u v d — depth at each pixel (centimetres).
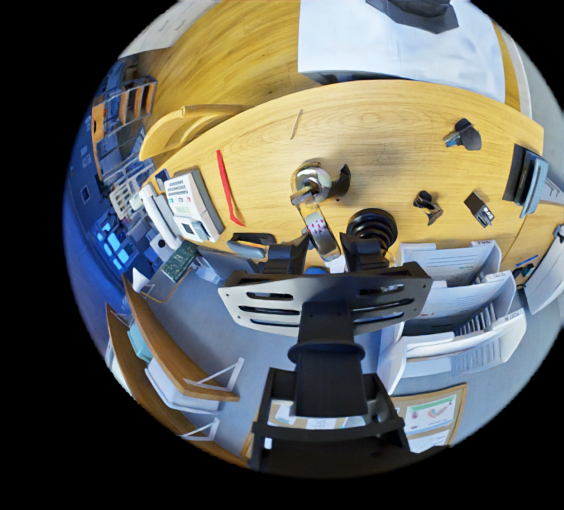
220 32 41.8
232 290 8.9
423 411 14.9
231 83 73.3
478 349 16.3
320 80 32.1
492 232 22.2
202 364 34.5
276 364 39.2
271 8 32.6
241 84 73.8
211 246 52.1
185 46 41.9
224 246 48.5
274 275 10.7
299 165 25.6
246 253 35.3
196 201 30.8
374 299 9.1
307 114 20.2
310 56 20.8
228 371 34.6
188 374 20.5
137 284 38.9
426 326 30.9
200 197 32.0
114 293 106.3
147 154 27.6
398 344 17.5
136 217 262.4
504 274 15.9
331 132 21.2
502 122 10.8
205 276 65.4
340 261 34.9
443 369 24.0
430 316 26.8
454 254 26.5
